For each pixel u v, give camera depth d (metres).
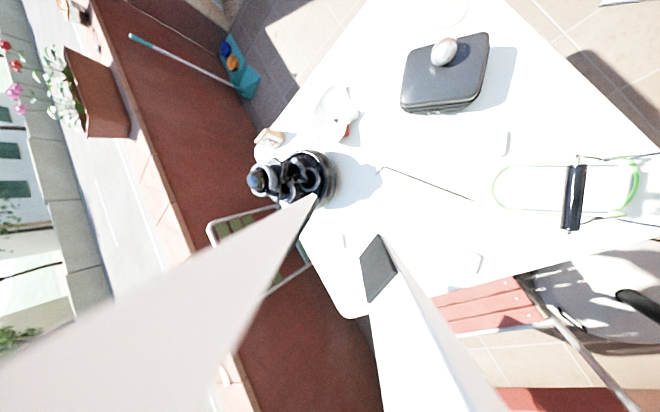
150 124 1.040
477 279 0.445
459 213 0.447
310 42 1.390
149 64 1.246
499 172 0.394
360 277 0.590
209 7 1.635
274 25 1.539
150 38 1.373
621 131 0.315
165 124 1.110
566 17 0.773
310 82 0.610
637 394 0.788
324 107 0.570
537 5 0.809
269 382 0.846
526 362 0.982
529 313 0.621
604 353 0.838
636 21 0.693
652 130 0.704
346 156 0.578
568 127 0.344
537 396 0.495
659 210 0.306
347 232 0.610
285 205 0.738
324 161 0.528
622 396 0.418
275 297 1.078
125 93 1.012
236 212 1.171
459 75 0.355
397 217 0.522
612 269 0.739
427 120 0.456
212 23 1.718
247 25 1.692
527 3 0.823
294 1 1.415
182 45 1.617
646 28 0.684
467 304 0.710
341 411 1.029
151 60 1.276
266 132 0.625
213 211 1.060
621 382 0.823
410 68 0.394
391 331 0.053
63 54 0.979
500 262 0.419
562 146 0.351
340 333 1.309
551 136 0.356
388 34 0.476
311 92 0.613
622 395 0.419
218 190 1.154
